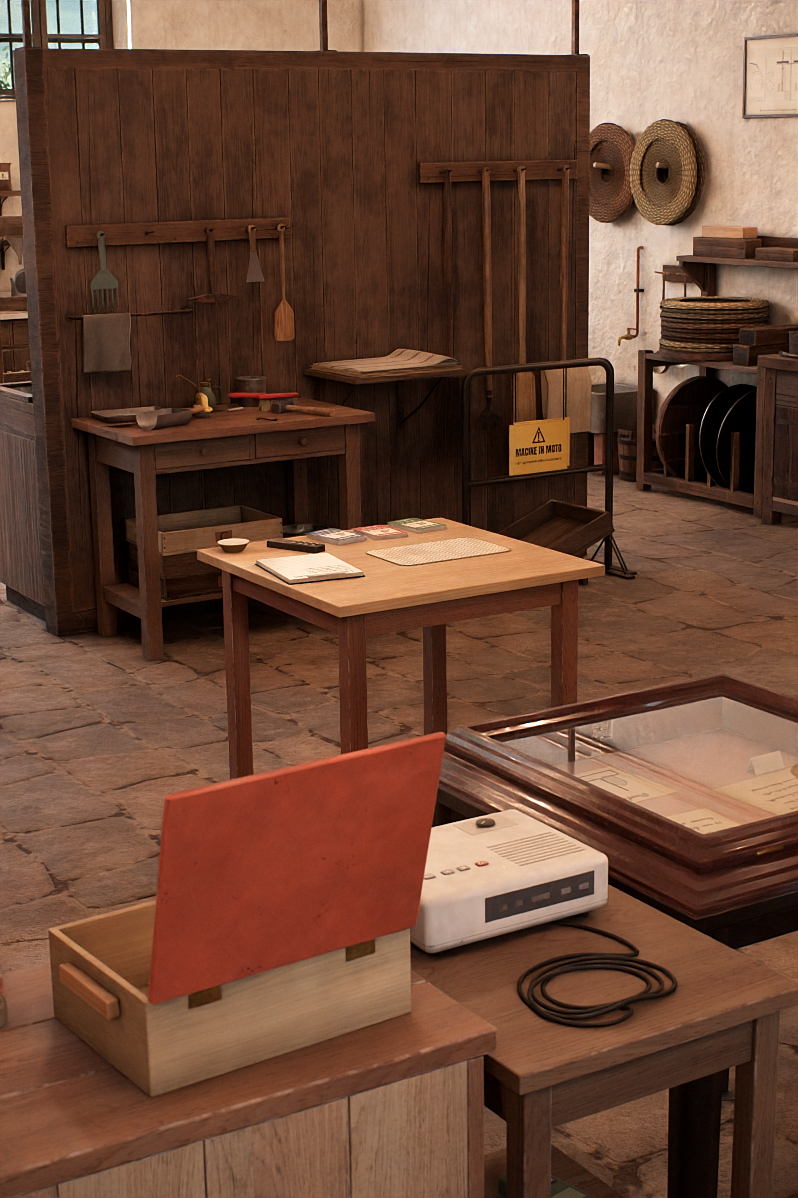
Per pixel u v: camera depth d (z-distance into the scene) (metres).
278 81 7.302
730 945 2.696
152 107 7.054
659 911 2.615
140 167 7.077
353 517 7.228
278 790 1.915
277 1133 1.995
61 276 7.000
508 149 7.911
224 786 1.871
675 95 10.201
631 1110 3.635
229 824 1.896
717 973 2.416
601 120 10.783
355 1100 2.040
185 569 6.973
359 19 12.851
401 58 7.560
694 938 2.524
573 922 2.583
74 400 7.123
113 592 7.114
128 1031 1.999
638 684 6.503
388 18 12.579
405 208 7.708
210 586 7.037
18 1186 1.842
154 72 7.031
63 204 6.949
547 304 8.170
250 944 1.987
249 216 7.351
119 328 7.065
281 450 7.013
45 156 6.875
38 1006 2.194
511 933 2.551
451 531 5.368
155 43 12.124
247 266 7.389
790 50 9.388
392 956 2.134
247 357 7.467
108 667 6.825
